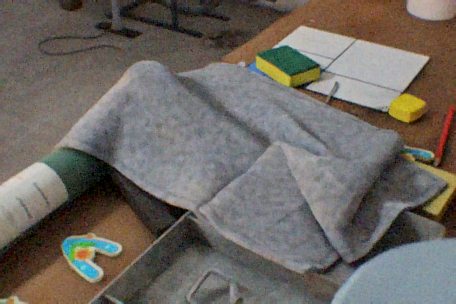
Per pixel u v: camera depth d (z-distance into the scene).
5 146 2.231
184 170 0.636
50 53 2.840
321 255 0.579
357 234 0.590
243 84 0.858
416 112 0.782
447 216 0.639
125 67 2.736
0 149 2.215
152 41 2.957
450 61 0.931
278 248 0.559
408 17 1.070
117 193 0.673
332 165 0.596
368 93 0.844
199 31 3.049
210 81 0.852
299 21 1.056
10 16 3.229
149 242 0.609
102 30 3.068
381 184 0.641
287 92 0.843
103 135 0.649
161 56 2.823
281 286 0.557
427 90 0.857
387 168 0.663
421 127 0.779
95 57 2.820
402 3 1.124
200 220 0.590
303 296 0.547
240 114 0.795
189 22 3.142
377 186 0.636
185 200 0.604
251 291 0.552
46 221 0.636
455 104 0.826
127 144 0.656
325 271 0.572
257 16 3.202
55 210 0.620
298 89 0.861
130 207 0.654
